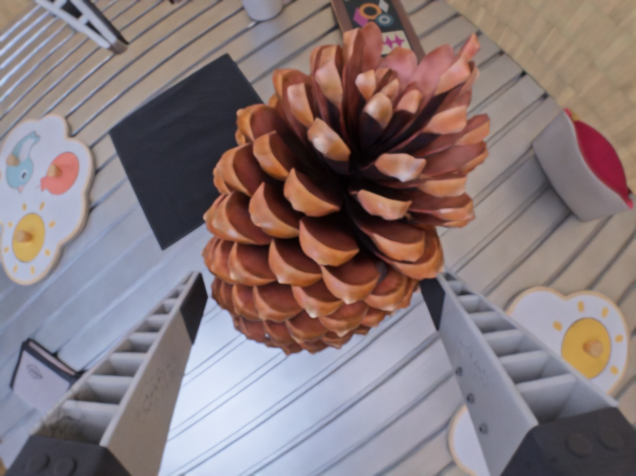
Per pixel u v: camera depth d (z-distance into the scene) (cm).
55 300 45.2
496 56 47.4
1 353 44.5
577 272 39.3
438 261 8.2
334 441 38.5
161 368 8.5
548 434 5.1
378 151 8.2
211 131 47.5
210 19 52.0
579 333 36.8
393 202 6.2
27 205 47.6
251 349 41.5
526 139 43.3
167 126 48.4
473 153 7.7
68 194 47.0
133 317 43.6
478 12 44.9
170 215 45.7
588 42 33.1
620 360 35.4
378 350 40.1
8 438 41.8
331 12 50.0
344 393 39.5
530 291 38.5
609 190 31.8
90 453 5.4
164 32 52.5
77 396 7.0
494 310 8.7
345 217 9.2
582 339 36.6
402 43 45.9
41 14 58.5
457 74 5.6
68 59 54.2
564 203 41.1
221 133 47.3
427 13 48.5
